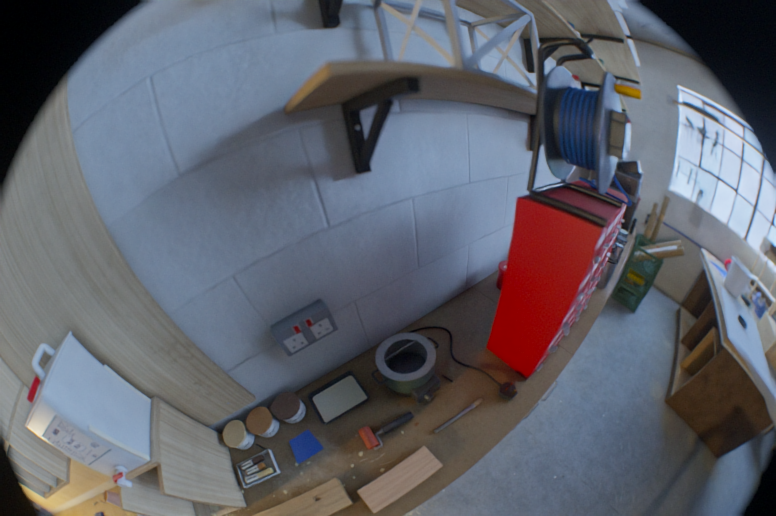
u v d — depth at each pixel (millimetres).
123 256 228
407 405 611
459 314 825
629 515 519
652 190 1304
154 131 156
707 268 756
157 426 315
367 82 193
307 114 295
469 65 191
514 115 517
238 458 522
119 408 234
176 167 222
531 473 1004
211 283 376
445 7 106
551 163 294
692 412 649
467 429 533
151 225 244
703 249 900
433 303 840
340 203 446
